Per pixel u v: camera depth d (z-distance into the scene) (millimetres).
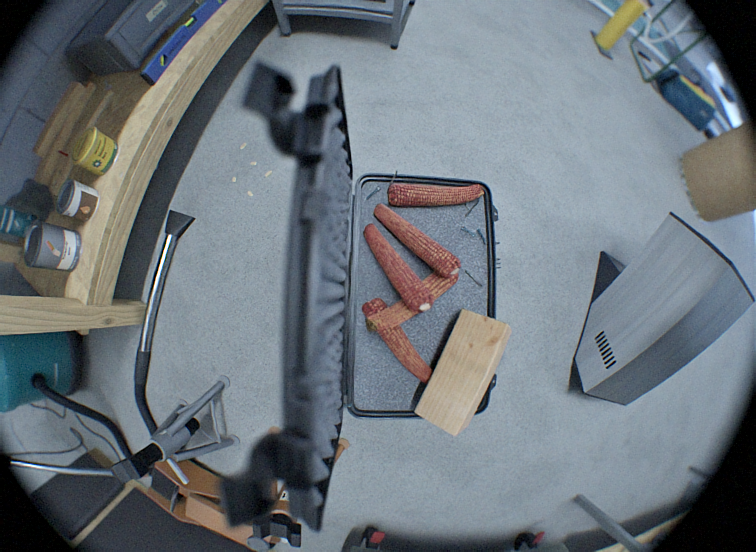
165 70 491
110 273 470
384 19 623
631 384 438
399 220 486
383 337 465
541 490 538
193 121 707
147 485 534
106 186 444
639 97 754
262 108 146
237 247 648
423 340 491
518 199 665
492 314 484
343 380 457
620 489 511
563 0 857
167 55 469
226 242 650
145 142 473
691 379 563
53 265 351
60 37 330
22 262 420
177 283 634
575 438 563
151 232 655
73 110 451
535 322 618
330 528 533
